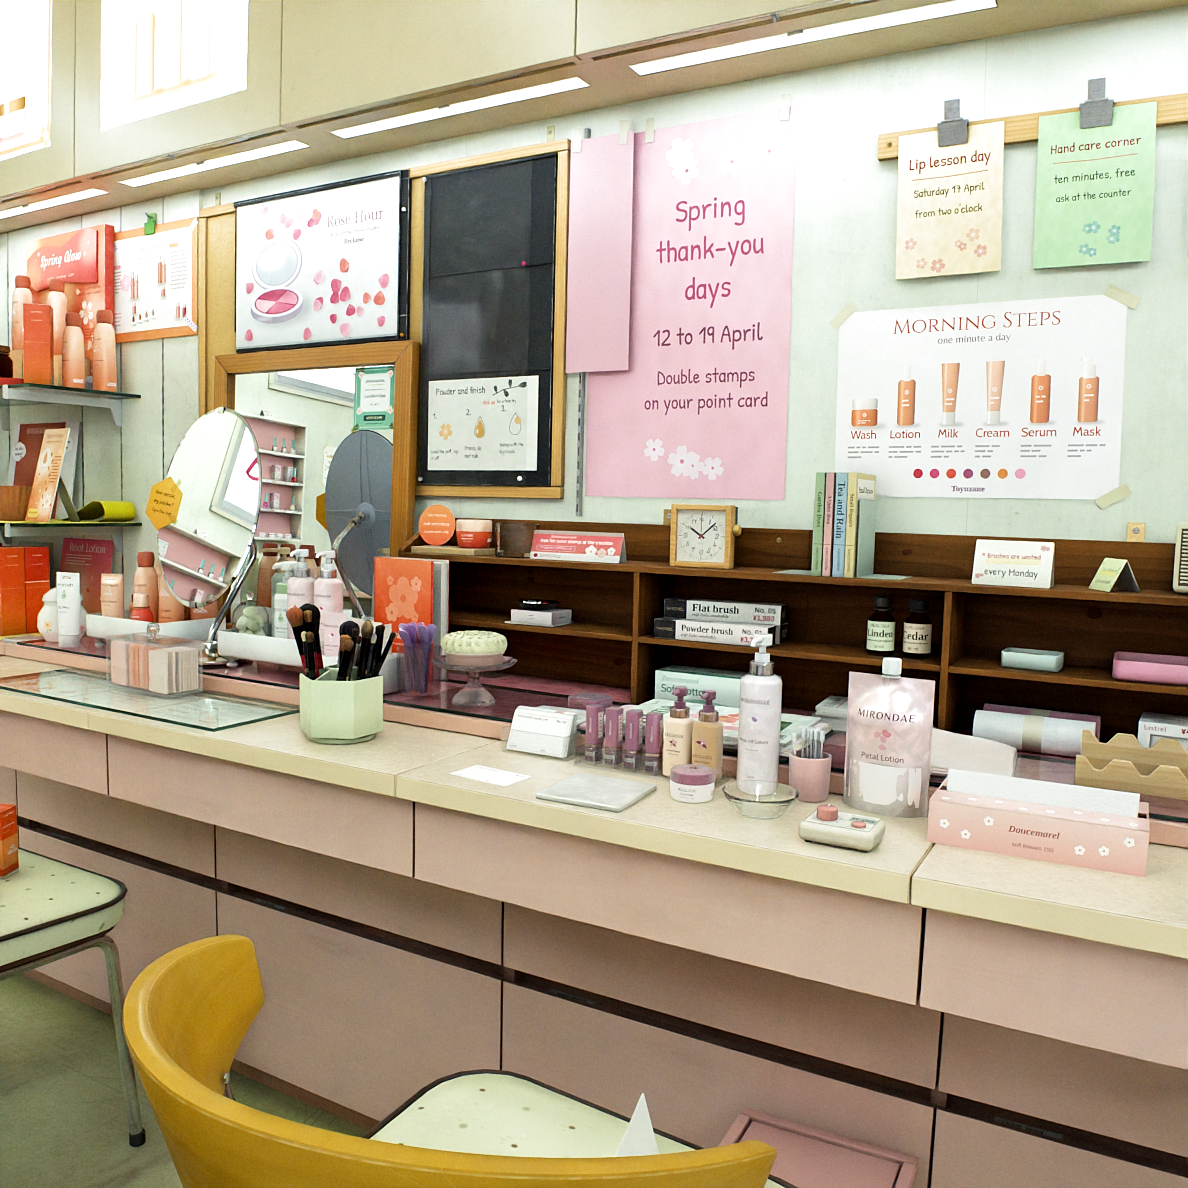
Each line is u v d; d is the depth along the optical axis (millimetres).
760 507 1628
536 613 1697
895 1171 1167
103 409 2426
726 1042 1360
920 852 1013
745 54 1500
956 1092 1177
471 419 1873
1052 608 1403
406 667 1610
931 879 940
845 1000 1239
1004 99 1407
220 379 2150
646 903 1121
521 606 1720
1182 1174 1063
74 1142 1626
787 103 1560
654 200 1684
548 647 1822
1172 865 982
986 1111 1204
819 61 1512
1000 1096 1152
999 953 936
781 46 1467
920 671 1499
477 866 1235
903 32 1407
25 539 2623
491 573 1874
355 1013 1656
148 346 2329
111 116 2068
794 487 1598
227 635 1795
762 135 1584
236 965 876
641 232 1700
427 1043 1582
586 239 1739
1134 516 1362
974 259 1430
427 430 1927
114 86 2058
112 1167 1569
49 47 2162
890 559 1511
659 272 1688
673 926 1106
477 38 1600
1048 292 1397
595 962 1417
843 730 1446
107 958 1584
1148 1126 1075
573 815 1132
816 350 1567
